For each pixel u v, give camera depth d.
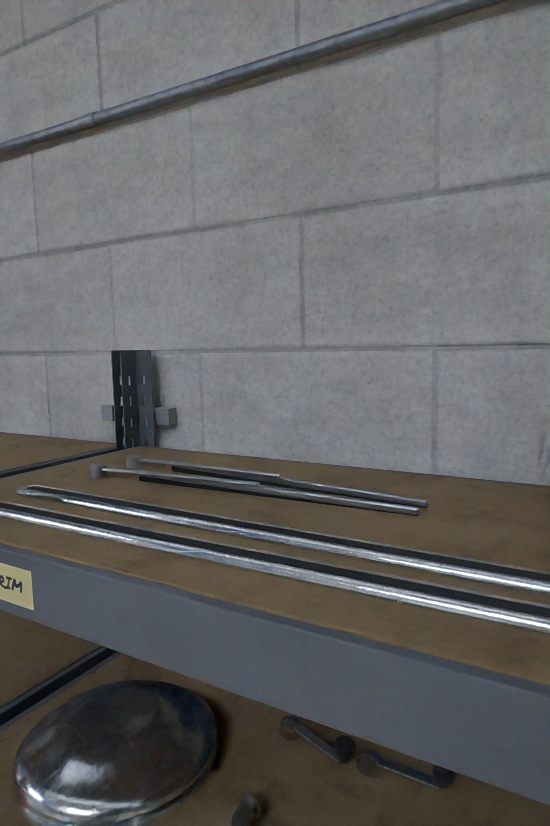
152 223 1.004
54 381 1.184
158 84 0.965
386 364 0.813
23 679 0.936
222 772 0.723
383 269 0.800
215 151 0.921
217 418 0.978
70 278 1.126
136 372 1.033
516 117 0.695
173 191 0.973
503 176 0.709
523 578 0.412
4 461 0.923
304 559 0.458
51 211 1.133
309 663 0.363
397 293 0.794
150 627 0.434
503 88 0.699
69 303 1.135
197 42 0.916
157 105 0.951
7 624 1.124
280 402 0.910
